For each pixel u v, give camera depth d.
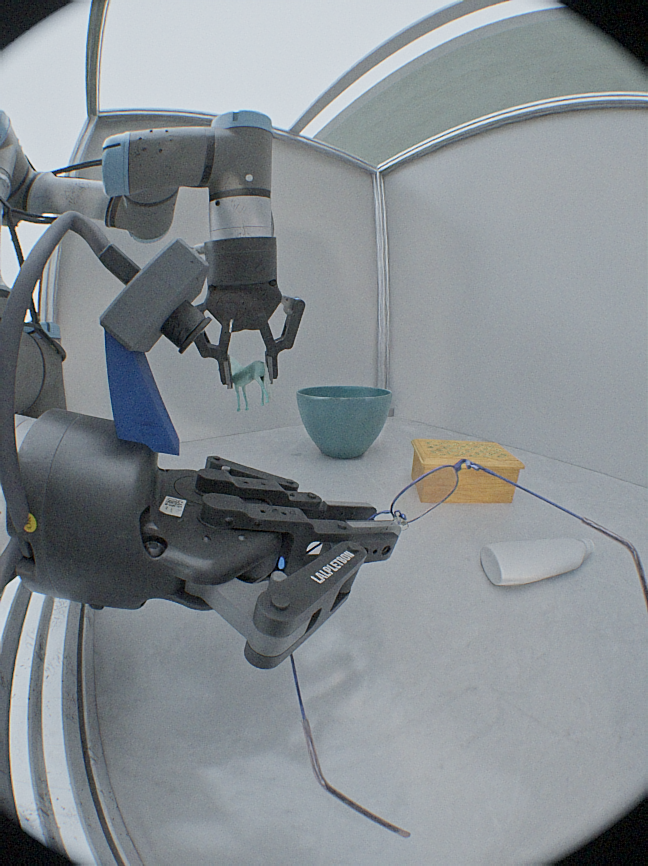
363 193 0.713
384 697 0.114
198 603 0.073
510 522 0.283
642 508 0.232
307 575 0.081
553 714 0.065
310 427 0.497
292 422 0.770
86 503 0.061
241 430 0.695
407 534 0.285
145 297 0.066
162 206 0.199
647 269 0.206
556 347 0.439
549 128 0.223
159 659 0.130
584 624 0.119
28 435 0.057
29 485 0.051
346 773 0.068
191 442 0.619
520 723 0.071
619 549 0.179
